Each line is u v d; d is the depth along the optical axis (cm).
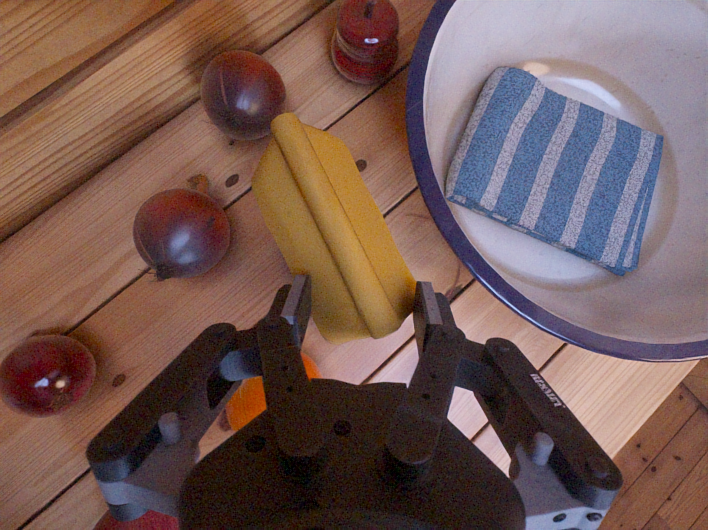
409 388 11.2
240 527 6.3
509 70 35.4
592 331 24.0
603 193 34.9
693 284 31.0
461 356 14.0
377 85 37.4
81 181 34.0
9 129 25.9
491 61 35.9
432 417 10.1
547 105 35.3
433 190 24.6
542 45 36.5
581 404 34.3
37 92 25.2
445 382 11.4
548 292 33.9
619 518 102.7
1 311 31.9
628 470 104.7
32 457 30.5
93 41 25.1
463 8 28.1
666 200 36.7
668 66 35.1
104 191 34.0
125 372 31.9
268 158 18.7
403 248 35.2
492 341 14.1
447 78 32.7
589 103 38.4
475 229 35.6
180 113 35.6
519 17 33.6
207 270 30.7
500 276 24.1
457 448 10.1
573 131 35.3
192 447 10.7
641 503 103.7
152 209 27.4
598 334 24.0
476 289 35.1
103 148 32.8
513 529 8.5
